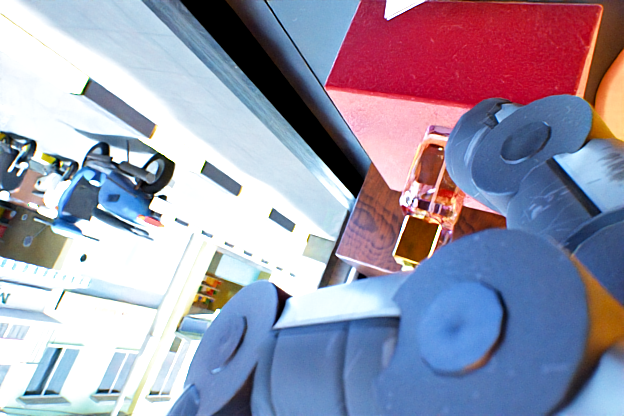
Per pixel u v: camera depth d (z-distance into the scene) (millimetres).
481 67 284
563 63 265
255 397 59
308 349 52
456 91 285
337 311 54
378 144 390
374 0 336
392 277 52
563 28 272
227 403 60
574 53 264
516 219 84
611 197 69
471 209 529
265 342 61
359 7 339
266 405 57
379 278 54
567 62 264
